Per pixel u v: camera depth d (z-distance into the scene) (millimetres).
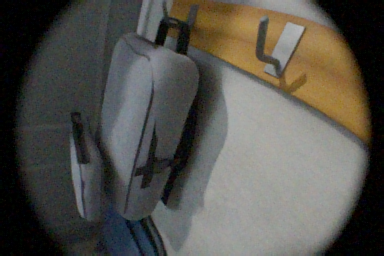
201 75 295
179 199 403
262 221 226
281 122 194
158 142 244
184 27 239
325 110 142
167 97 209
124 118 248
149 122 224
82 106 540
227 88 253
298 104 176
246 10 191
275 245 211
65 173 660
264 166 218
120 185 285
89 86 514
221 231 296
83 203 263
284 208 199
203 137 308
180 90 215
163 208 483
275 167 206
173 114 229
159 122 225
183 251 421
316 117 163
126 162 259
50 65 408
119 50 264
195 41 271
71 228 914
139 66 209
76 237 1003
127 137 246
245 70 206
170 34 327
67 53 418
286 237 198
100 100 564
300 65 154
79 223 928
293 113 182
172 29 320
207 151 304
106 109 307
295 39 151
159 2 382
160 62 195
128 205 309
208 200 317
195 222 360
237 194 259
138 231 596
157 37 296
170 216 453
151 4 413
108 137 294
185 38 247
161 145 251
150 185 292
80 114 331
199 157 324
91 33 424
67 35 390
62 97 483
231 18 210
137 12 456
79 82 488
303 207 180
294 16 149
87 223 975
